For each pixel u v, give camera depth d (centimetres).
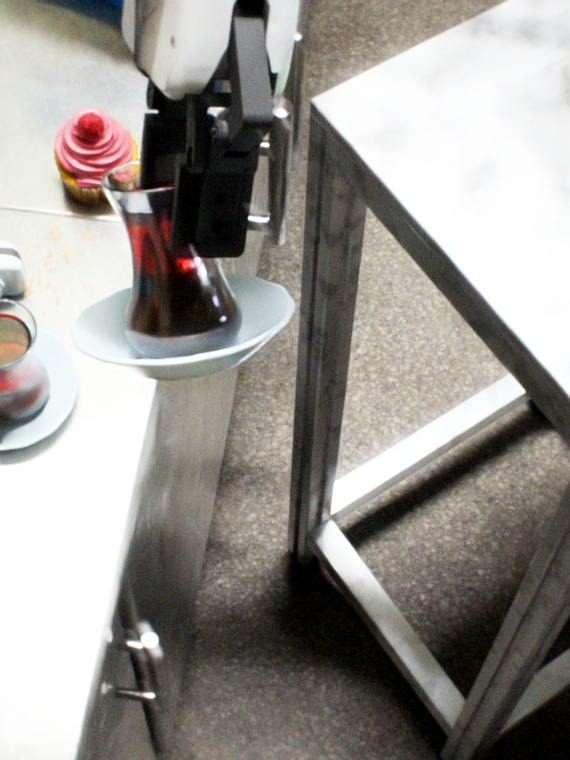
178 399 119.5
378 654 182.5
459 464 196.2
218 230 56.7
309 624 184.5
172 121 60.8
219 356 57.9
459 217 103.9
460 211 104.2
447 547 190.0
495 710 145.1
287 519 191.9
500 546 190.1
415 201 104.6
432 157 106.7
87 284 102.9
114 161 103.6
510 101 109.6
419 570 188.3
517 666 132.6
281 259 213.0
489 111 109.1
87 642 89.4
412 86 110.2
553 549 111.7
